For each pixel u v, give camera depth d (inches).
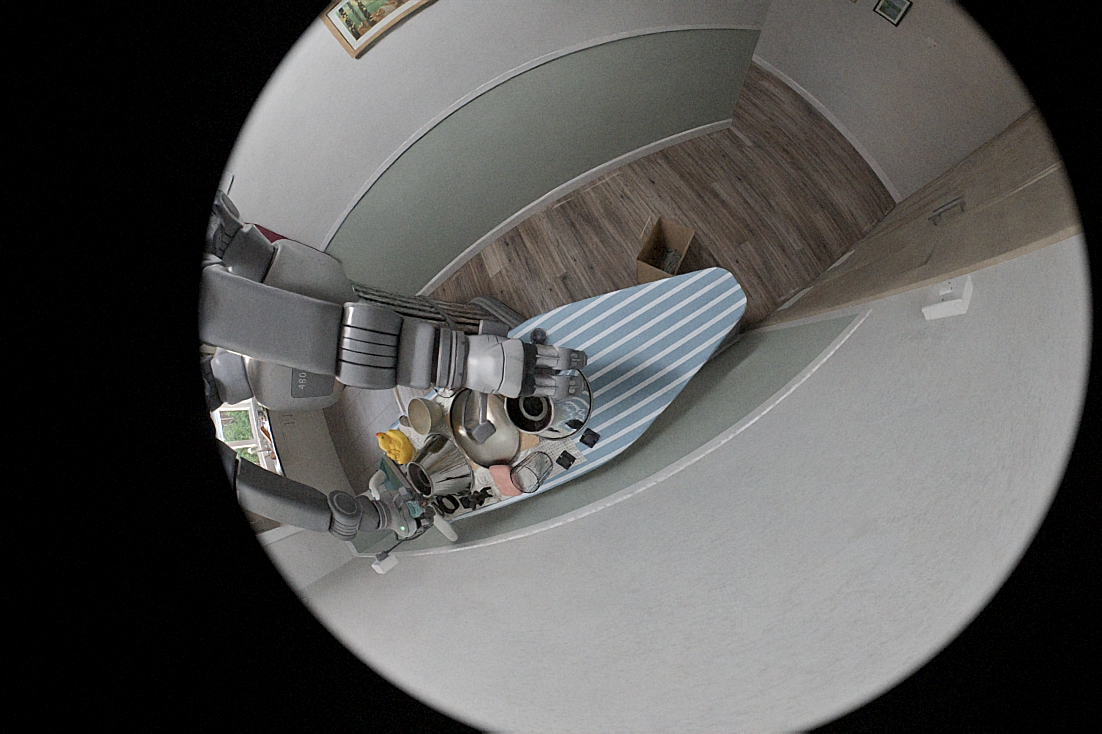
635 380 20.48
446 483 15.73
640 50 28.91
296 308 2.47
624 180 60.38
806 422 12.03
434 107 19.71
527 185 49.21
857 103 50.52
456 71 16.94
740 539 7.12
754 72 71.07
